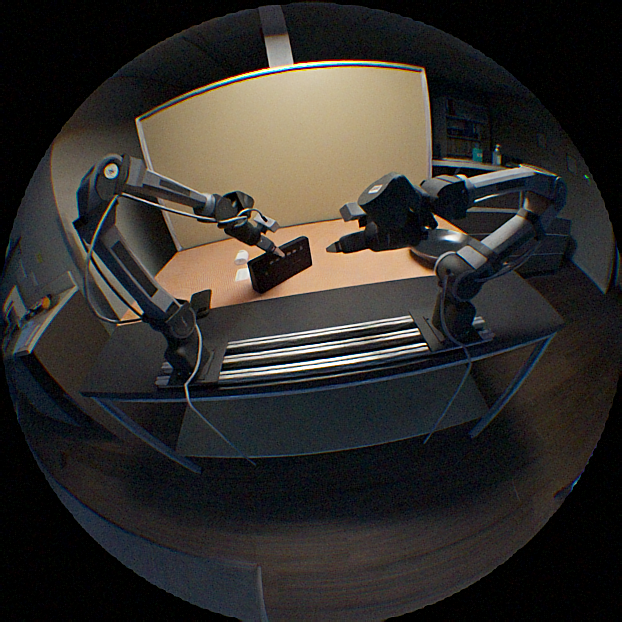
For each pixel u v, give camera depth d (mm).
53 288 912
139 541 612
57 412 971
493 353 469
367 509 794
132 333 659
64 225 738
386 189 272
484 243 357
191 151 899
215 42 914
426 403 919
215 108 782
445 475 831
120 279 304
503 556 340
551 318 443
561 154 1362
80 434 1122
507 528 497
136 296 334
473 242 374
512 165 1080
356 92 780
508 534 463
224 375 462
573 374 950
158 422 1238
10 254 529
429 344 435
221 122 832
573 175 1327
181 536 704
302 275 760
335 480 921
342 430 896
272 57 687
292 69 695
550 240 1498
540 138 1641
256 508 845
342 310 597
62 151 523
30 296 915
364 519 761
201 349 449
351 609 393
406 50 1368
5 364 930
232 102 776
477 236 1502
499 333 451
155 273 1638
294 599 472
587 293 1457
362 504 816
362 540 688
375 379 481
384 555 614
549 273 1787
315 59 1842
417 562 547
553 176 216
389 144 946
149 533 676
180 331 394
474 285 357
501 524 535
